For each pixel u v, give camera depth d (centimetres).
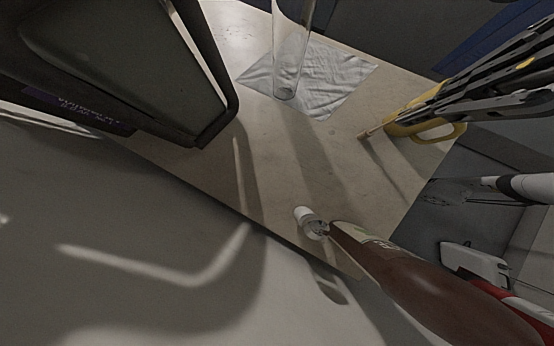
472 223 92.7
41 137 15.9
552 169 88.4
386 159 24.8
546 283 71.8
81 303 5.7
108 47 9.5
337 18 36.7
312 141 25.3
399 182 23.9
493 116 9.9
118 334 5.4
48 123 20.4
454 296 7.6
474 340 6.6
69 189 10.9
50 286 5.7
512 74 9.2
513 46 10.7
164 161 24.1
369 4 32.9
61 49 8.2
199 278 9.4
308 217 15.9
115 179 15.5
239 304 9.1
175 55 12.9
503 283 65.7
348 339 11.0
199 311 7.6
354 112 26.8
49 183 10.5
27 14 6.4
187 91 16.2
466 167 101.2
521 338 6.2
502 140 87.3
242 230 19.7
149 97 13.5
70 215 9.0
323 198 23.1
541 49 8.9
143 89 12.7
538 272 75.5
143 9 9.6
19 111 19.3
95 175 14.4
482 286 36.0
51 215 8.4
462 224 92.5
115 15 8.9
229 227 18.6
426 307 7.8
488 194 97.1
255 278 12.1
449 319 7.1
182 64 13.9
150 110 14.8
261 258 15.5
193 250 11.5
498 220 93.3
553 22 9.5
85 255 7.3
